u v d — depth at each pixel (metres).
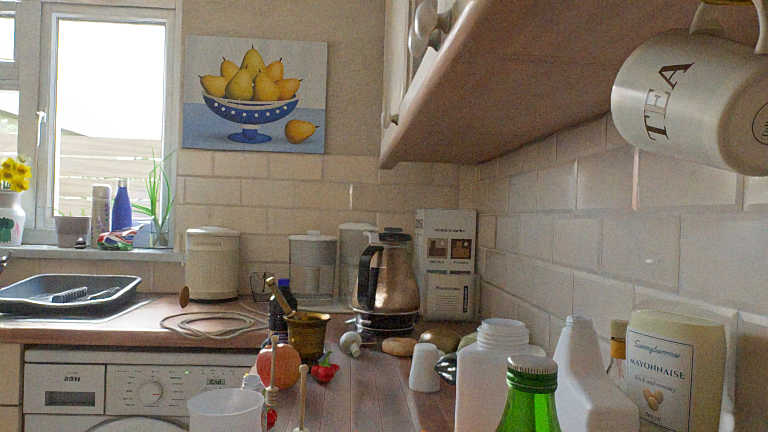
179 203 1.892
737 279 0.548
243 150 1.903
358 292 1.276
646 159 0.724
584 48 0.537
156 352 1.340
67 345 1.375
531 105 0.809
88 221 1.962
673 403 0.532
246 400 0.540
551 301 1.039
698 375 0.517
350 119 1.928
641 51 0.357
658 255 0.688
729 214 0.565
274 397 0.823
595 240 0.864
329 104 1.924
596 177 0.868
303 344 0.996
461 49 0.471
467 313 1.537
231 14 1.901
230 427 0.478
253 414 0.492
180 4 2.038
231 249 1.759
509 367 0.298
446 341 1.085
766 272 0.510
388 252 1.337
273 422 0.717
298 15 1.914
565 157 0.997
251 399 0.538
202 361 1.340
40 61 2.024
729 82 0.280
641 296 0.724
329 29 1.921
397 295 1.308
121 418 1.347
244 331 1.324
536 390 0.288
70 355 1.323
